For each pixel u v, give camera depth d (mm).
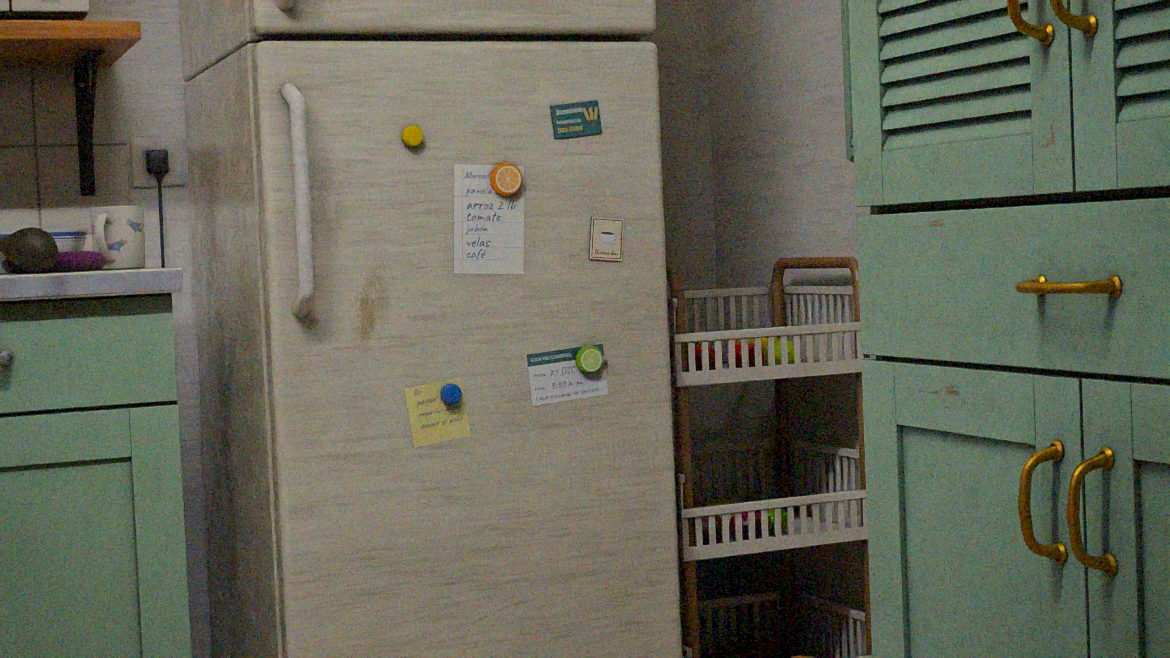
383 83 2437
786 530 2898
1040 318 1707
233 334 2652
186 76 2914
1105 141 1602
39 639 2477
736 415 3339
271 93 2379
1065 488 1686
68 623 2491
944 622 1909
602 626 2580
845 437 2963
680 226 3354
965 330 1827
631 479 2591
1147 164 1551
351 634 2439
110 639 2513
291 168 2392
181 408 3012
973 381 1819
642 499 2598
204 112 2775
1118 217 1591
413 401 2464
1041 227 1697
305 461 2409
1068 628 1694
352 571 2437
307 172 2340
